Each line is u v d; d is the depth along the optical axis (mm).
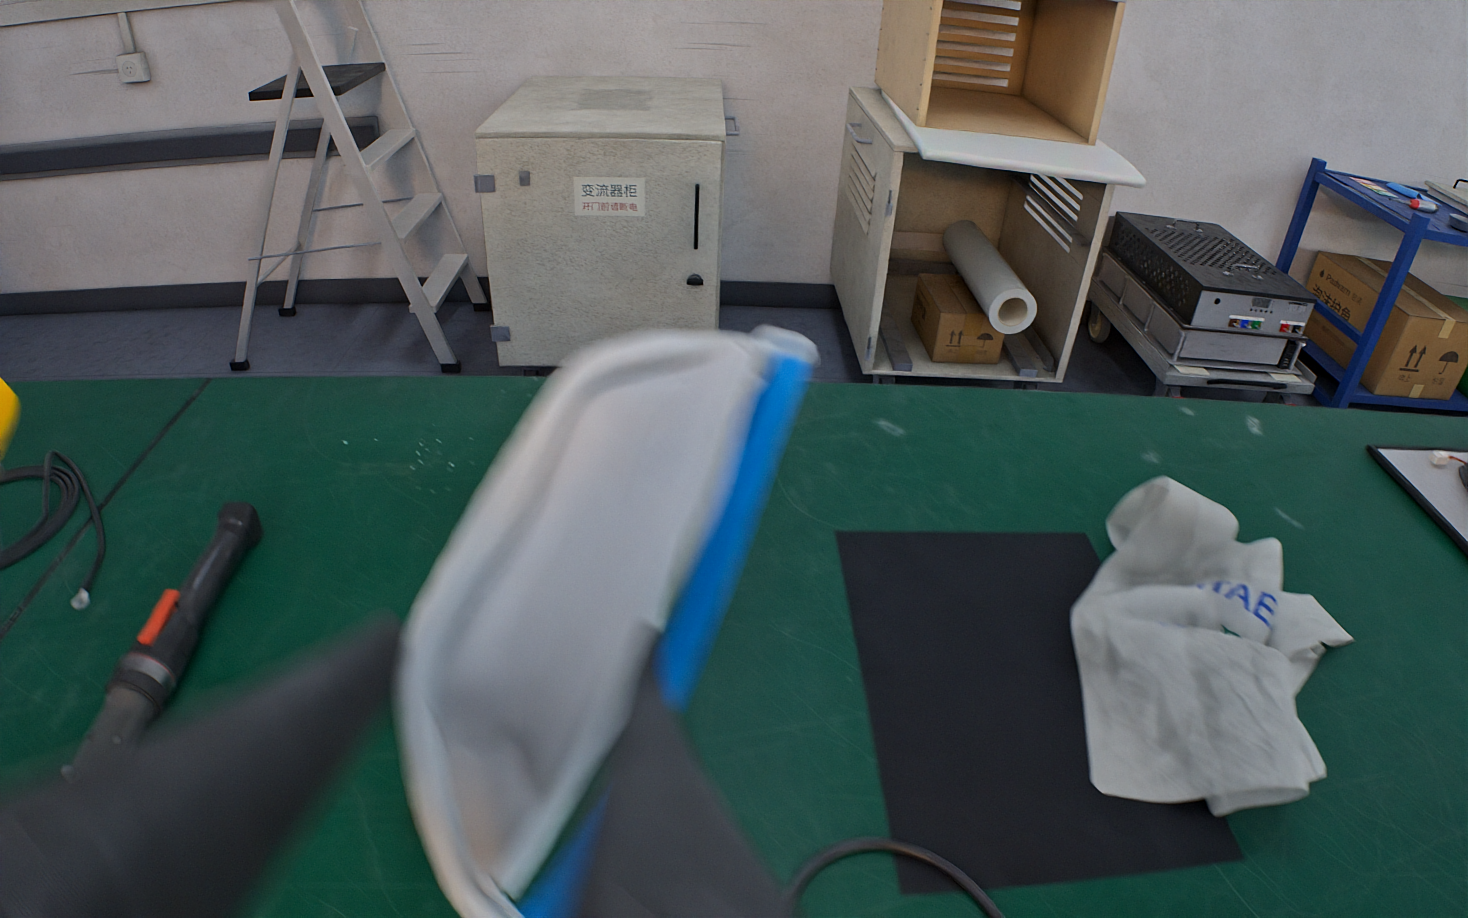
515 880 180
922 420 782
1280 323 2205
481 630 144
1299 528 683
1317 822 445
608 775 88
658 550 124
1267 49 2319
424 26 2209
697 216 1828
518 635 136
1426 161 2538
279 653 510
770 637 553
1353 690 532
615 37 2276
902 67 1989
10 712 444
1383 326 2259
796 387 200
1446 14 2216
